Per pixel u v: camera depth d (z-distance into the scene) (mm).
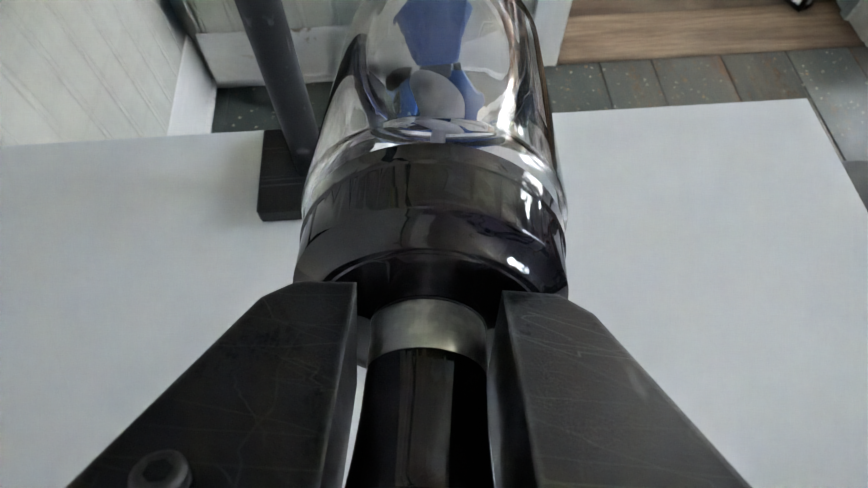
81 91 874
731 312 286
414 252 90
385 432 82
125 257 302
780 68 1487
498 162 100
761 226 311
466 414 86
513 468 78
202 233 309
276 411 70
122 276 297
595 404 75
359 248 92
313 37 1352
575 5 1610
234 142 341
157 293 292
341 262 94
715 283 294
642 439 71
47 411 263
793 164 332
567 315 91
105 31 959
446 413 84
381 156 99
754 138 342
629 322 284
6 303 289
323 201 103
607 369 81
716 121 348
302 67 1428
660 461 68
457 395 87
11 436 257
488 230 91
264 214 305
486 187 95
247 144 340
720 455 70
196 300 290
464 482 78
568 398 76
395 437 81
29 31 761
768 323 283
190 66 1309
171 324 284
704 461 69
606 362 82
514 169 101
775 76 1473
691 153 336
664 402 77
